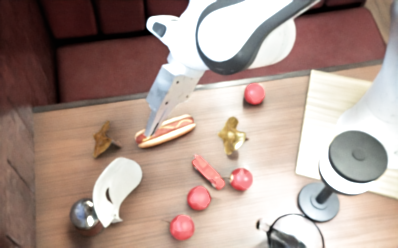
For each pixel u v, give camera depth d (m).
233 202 1.037
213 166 1.077
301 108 1.163
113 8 1.495
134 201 1.028
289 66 1.587
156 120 0.843
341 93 1.176
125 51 1.586
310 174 1.067
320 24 1.679
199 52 0.634
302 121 1.145
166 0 1.508
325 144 1.106
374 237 1.016
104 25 1.549
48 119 1.116
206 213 1.022
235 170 1.029
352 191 0.836
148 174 1.060
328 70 1.221
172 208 1.024
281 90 1.186
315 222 1.025
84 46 1.587
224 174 1.068
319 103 1.159
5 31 0.997
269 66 1.583
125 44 1.600
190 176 1.062
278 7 0.572
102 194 0.948
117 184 1.003
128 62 1.565
